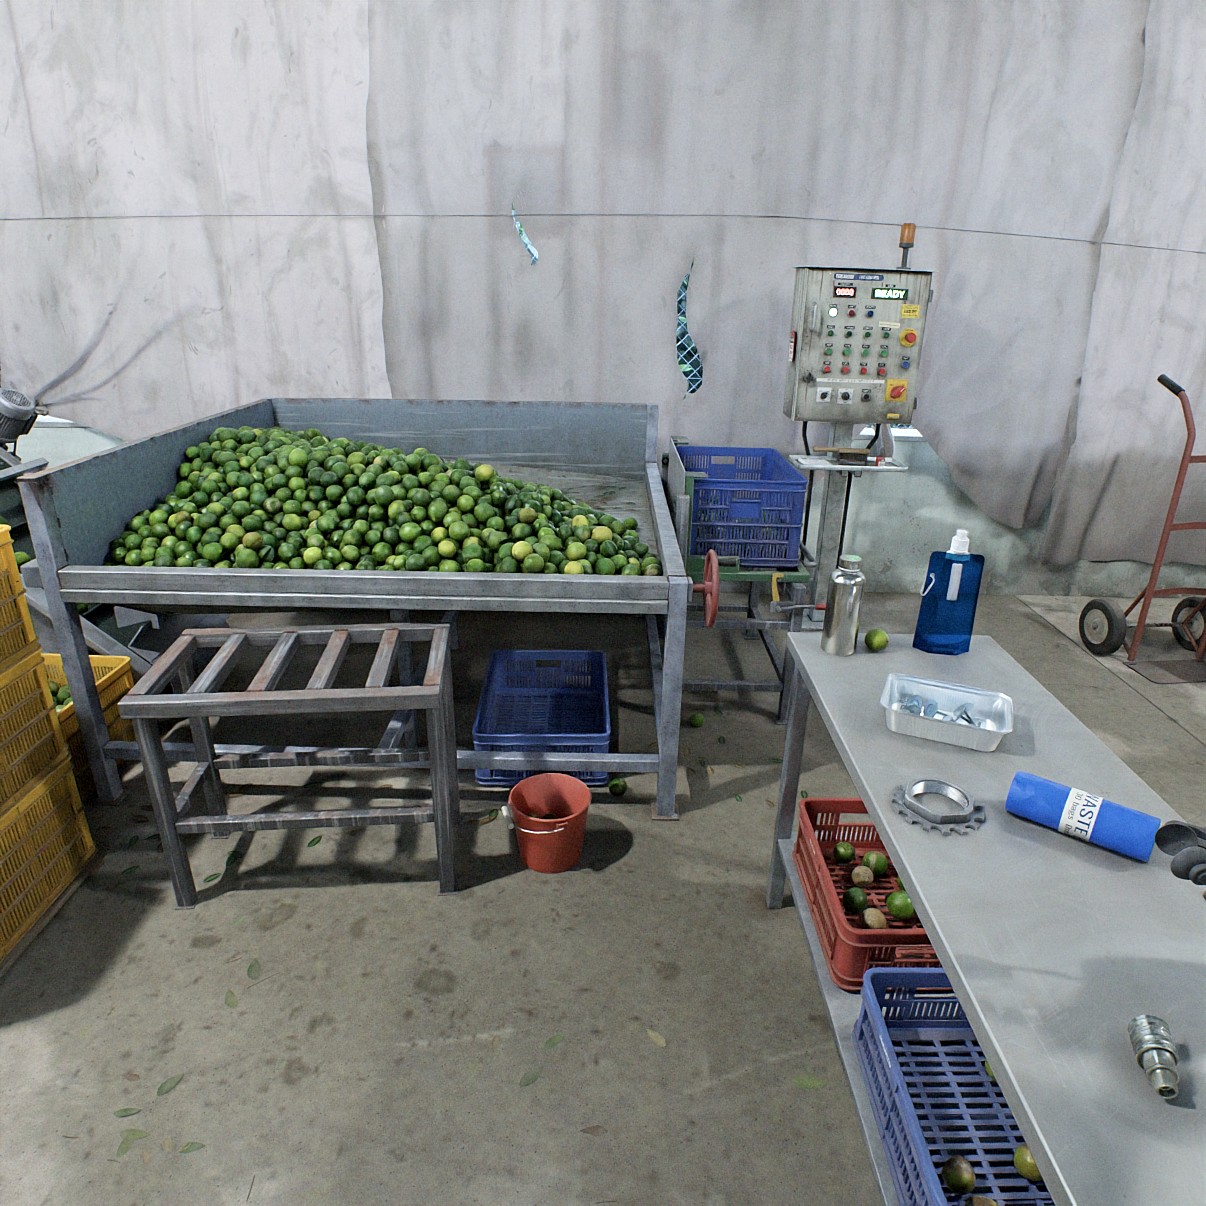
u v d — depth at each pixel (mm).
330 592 2066
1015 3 3088
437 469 2475
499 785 2462
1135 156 3293
